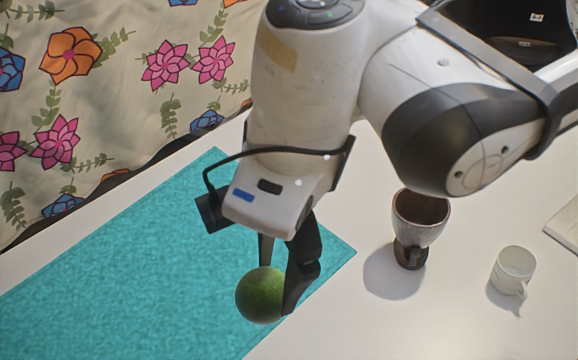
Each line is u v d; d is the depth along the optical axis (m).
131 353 1.012
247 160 0.531
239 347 1.015
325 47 0.436
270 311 0.700
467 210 1.193
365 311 1.057
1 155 1.055
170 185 1.243
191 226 1.176
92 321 1.050
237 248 1.141
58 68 1.037
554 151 1.289
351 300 1.072
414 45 0.475
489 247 1.137
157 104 1.236
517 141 0.453
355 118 0.534
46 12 0.967
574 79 0.460
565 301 1.063
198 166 1.275
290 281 0.632
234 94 1.347
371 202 1.210
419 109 0.443
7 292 1.090
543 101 0.446
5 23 0.916
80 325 1.046
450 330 1.032
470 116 0.429
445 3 0.497
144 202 1.216
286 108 0.473
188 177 1.256
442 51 0.468
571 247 1.124
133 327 1.042
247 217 0.509
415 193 1.068
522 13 2.022
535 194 1.216
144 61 1.150
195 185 1.242
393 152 0.463
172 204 1.211
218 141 1.325
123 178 2.420
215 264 1.120
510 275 1.026
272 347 1.018
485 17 2.138
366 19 0.449
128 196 1.231
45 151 1.097
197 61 1.225
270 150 0.493
